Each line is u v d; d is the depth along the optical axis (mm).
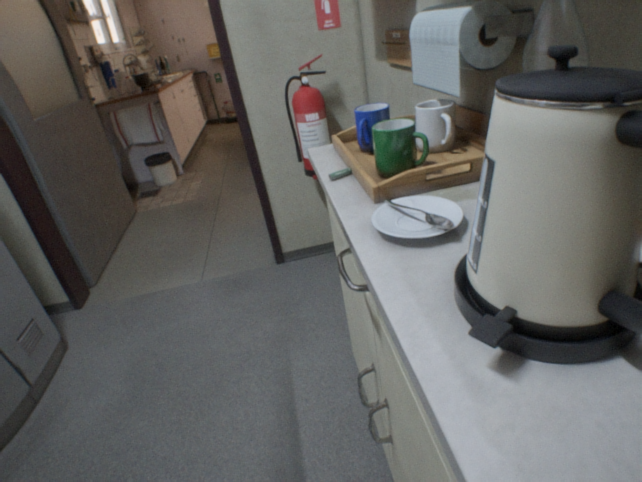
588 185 257
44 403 1447
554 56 280
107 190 2703
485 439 267
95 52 3553
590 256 276
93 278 2213
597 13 492
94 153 2606
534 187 278
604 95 232
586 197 261
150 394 1438
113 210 2732
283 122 1789
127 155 3751
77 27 3317
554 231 279
